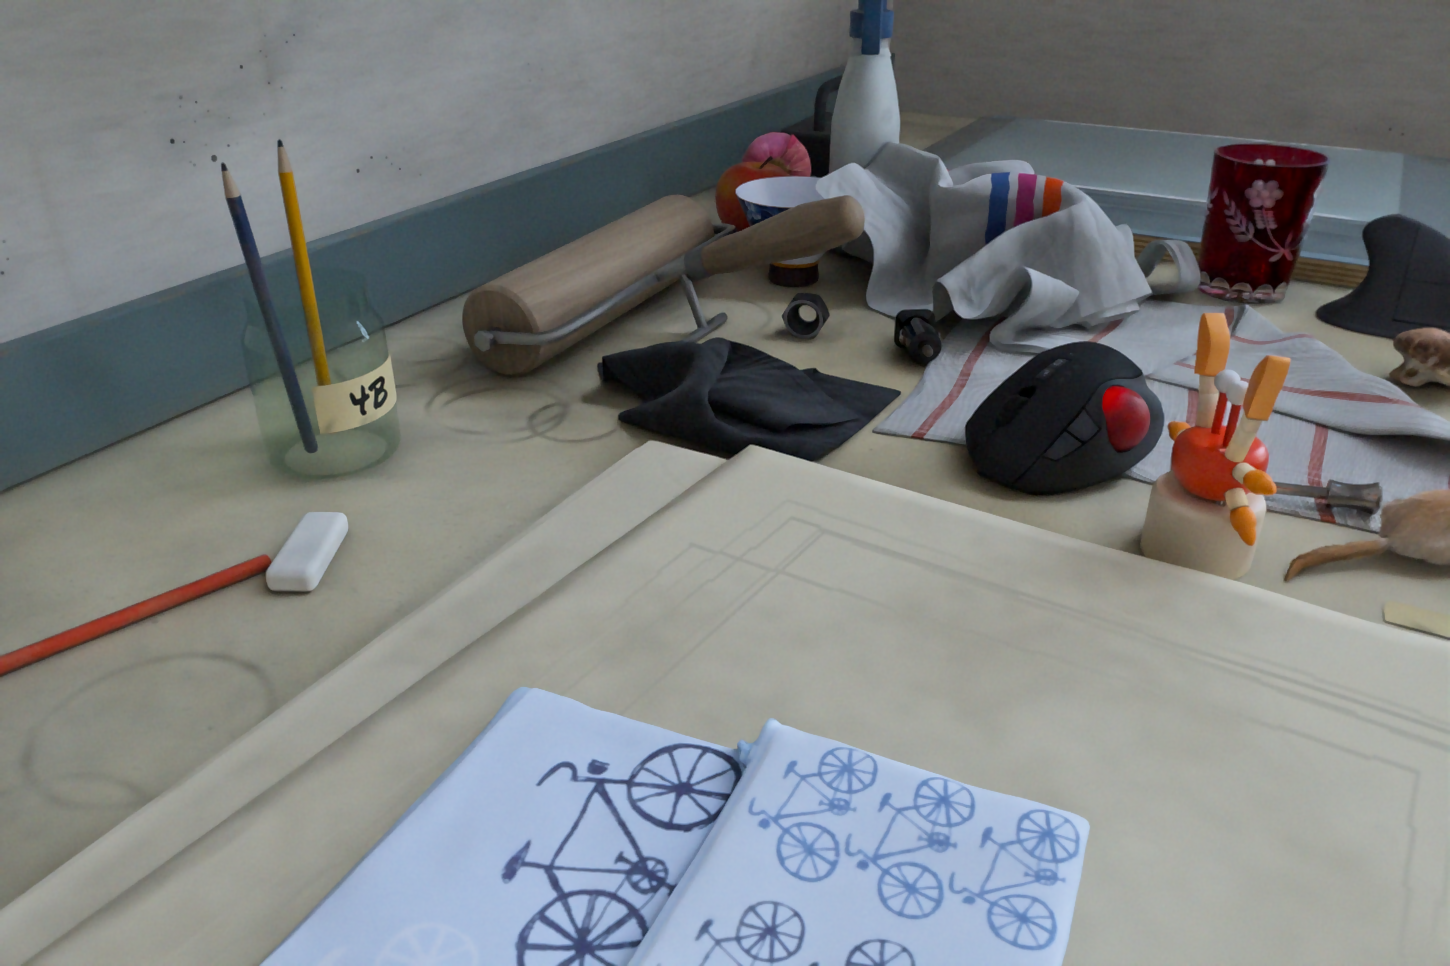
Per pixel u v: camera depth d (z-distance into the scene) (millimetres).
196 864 338
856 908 304
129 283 661
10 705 433
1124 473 585
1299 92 1293
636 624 443
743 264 719
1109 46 1376
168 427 647
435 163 849
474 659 424
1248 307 767
